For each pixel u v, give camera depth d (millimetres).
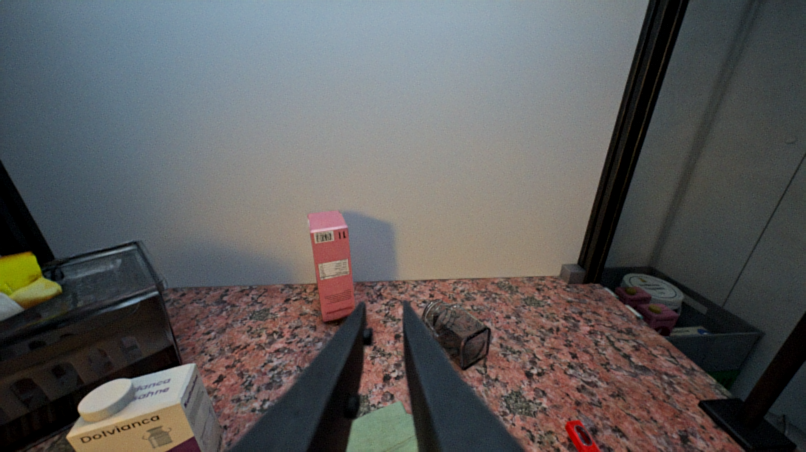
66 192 522
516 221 620
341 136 522
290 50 465
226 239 582
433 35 472
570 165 580
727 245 1000
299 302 574
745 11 925
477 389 399
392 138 531
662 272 1172
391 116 516
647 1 479
